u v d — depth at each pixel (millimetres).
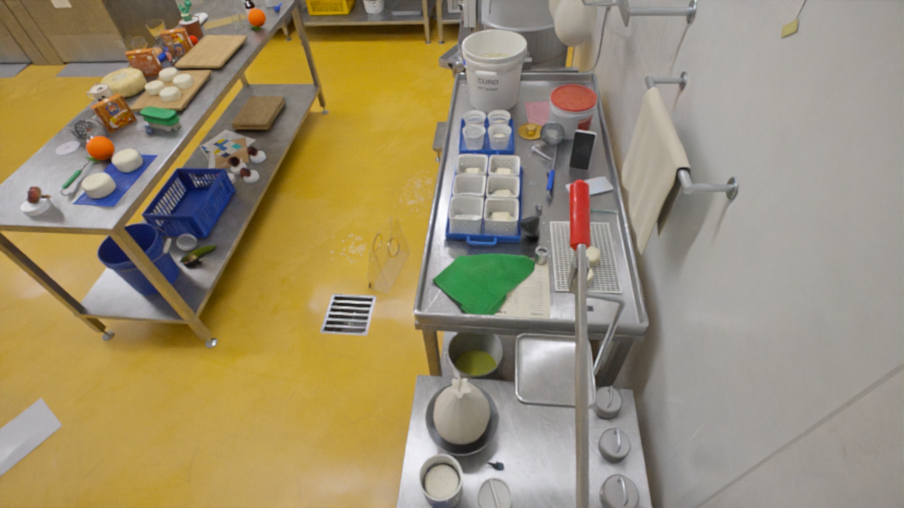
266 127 3173
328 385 2184
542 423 1354
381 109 3746
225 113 3381
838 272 644
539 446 1311
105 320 2501
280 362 2277
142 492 1908
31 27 4348
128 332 2441
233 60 2521
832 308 653
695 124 1150
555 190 1718
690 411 1109
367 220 2905
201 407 2143
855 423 601
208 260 2425
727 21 1000
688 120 1194
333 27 4852
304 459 1965
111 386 2237
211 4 3093
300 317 2448
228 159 2878
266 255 2754
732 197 943
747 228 889
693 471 1077
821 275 678
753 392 844
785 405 749
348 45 4550
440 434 1247
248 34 2736
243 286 2607
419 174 3176
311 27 4883
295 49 4556
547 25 2418
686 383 1139
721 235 992
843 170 642
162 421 2108
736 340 912
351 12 4533
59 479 1959
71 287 2670
